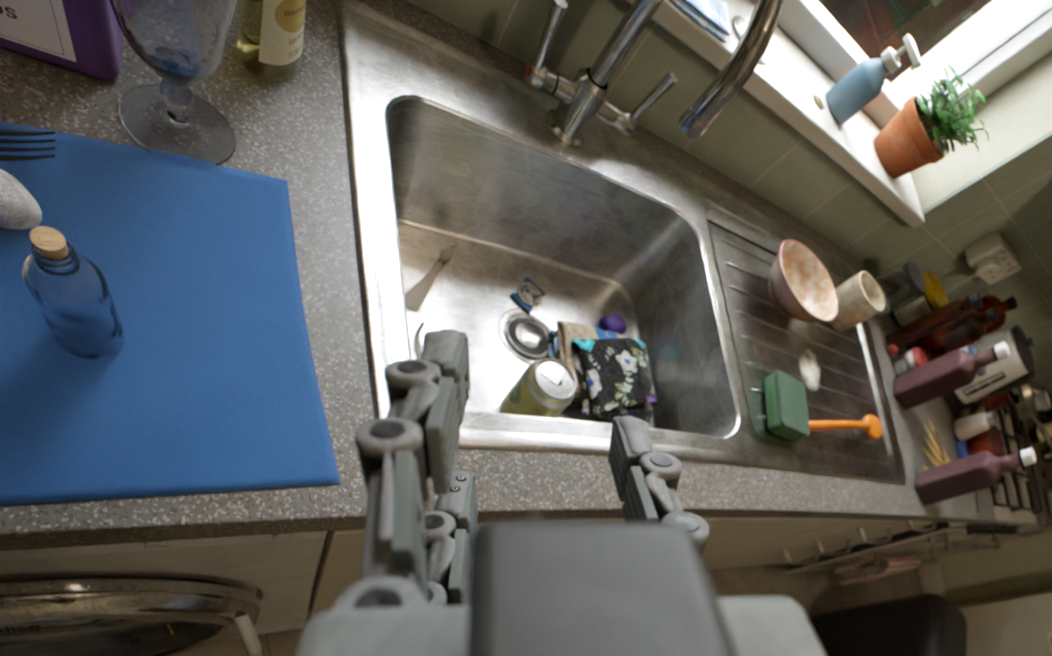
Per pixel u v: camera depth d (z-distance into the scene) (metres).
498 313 0.670
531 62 0.477
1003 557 2.690
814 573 2.326
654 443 0.634
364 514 0.406
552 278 0.734
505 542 0.066
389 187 0.424
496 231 0.646
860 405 1.010
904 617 1.836
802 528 1.247
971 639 2.528
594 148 0.602
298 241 0.372
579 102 0.525
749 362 0.784
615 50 0.478
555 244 0.702
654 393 0.815
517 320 0.690
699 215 0.733
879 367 1.074
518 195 0.601
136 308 0.295
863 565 2.070
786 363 0.854
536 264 0.716
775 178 0.820
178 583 0.495
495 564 0.063
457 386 0.143
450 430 0.129
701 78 0.610
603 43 0.536
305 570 0.620
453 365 0.139
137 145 0.291
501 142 0.523
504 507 0.497
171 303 0.310
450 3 0.451
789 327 0.873
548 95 0.555
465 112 0.479
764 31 0.363
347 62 0.393
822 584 2.358
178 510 0.313
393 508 0.097
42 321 0.259
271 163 0.356
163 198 0.304
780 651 0.098
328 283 0.389
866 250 1.066
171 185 0.307
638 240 0.741
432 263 0.606
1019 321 1.493
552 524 0.071
